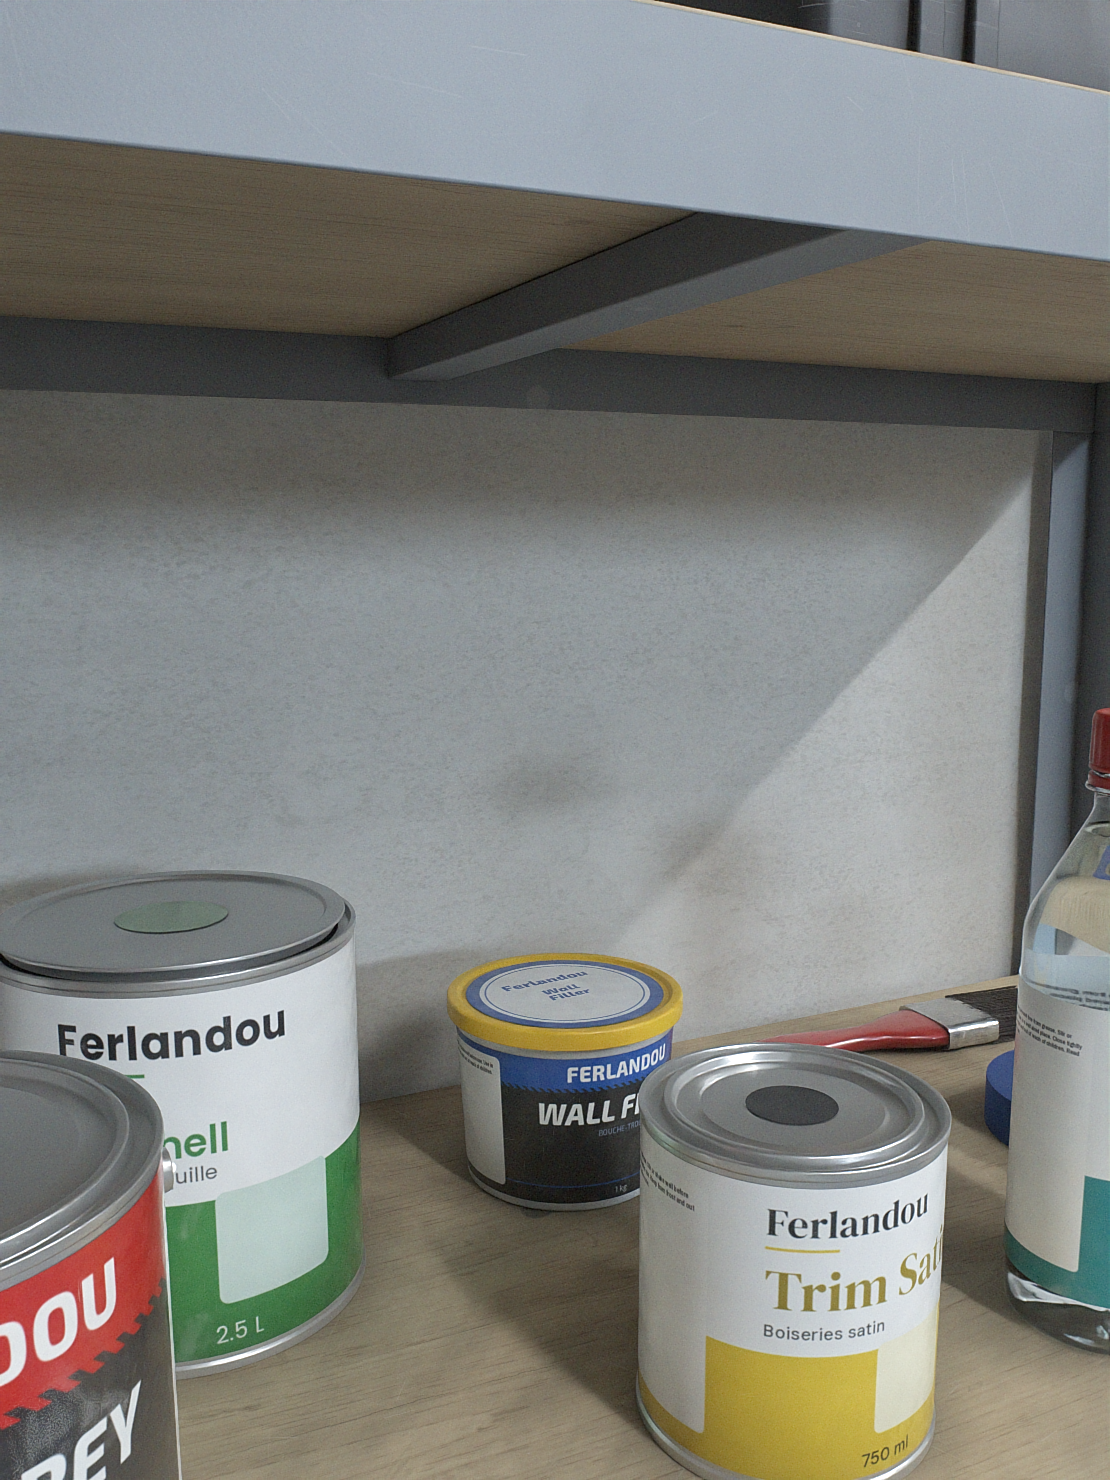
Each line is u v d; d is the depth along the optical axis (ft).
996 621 3.001
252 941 1.666
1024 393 2.867
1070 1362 1.641
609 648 2.580
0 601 2.094
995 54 1.480
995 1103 2.262
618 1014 2.028
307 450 2.272
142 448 2.155
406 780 2.435
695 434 2.597
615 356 2.432
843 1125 1.466
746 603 2.702
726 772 2.738
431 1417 1.548
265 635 2.285
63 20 0.729
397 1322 1.737
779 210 0.944
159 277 1.697
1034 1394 1.580
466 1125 2.115
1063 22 1.539
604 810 2.625
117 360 2.063
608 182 0.884
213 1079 1.578
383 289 1.795
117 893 1.892
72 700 2.162
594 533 2.531
